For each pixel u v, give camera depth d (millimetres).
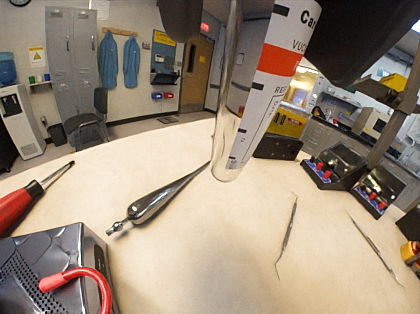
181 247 104
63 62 752
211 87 3513
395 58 736
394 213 161
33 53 540
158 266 84
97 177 146
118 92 1793
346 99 1524
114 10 1010
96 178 144
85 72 1009
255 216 149
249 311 62
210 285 79
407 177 810
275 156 286
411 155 900
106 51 1260
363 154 1305
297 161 309
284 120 2039
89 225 92
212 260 98
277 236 127
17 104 545
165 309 57
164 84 2232
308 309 57
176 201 149
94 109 1316
